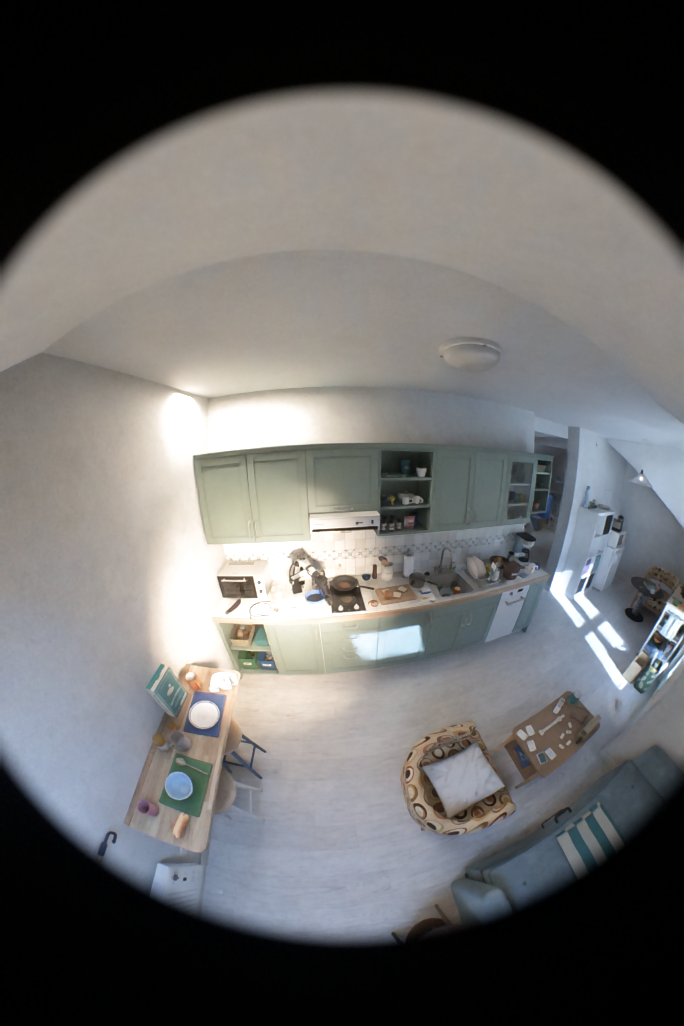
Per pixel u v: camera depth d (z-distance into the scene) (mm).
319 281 466
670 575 1427
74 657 379
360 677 2096
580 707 866
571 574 2726
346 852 479
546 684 1524
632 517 2546
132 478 905
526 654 2000
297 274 422
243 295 476
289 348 978
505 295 412
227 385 1468
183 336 617
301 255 343
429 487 1943
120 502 814
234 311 556
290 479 1744
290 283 461
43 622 292
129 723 501
